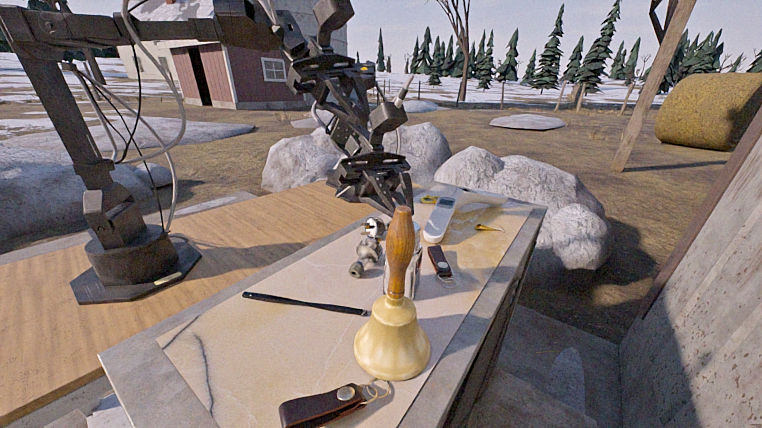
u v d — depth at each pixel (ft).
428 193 2.340
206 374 0.846
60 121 1.406
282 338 0.972
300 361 0.894
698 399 1.988
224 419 0.734
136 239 1.779
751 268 1.934
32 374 1.232
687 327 2.432
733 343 1.879
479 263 1.423
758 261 1.893
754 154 2.356
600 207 5.874
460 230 1.747
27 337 1.405
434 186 2.509
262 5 1.368
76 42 1.271
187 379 0.830
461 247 1.561
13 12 1.145
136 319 1.529
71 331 1.445
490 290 1.241
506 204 2.163
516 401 2.728
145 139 14.460
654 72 10.895
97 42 1.405
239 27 1.421
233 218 2.688
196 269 1.948
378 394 0.805
